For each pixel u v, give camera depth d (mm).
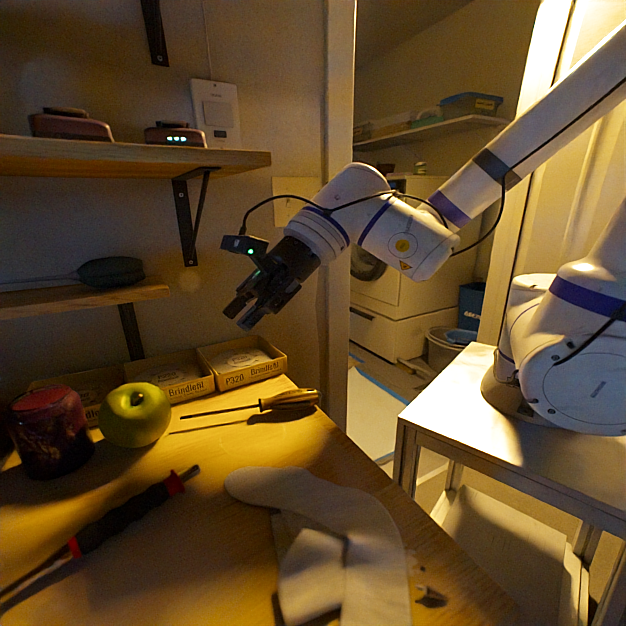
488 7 2096
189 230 648
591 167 1017
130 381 653
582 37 981
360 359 2409
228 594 300
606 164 988
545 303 470
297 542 312
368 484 409
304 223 499
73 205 553
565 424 445
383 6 2176
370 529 347
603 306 398
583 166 1030
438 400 715
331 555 316
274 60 632
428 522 361
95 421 524
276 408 538
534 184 1194
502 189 526
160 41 528
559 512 1227
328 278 827
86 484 419
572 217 1077
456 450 604
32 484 422
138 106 554
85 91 518
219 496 397
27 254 544
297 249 500
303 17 635
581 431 441
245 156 404
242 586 305
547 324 455
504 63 2069
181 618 284
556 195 1101
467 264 2363
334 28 652
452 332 2200
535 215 1163
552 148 505
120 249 605
